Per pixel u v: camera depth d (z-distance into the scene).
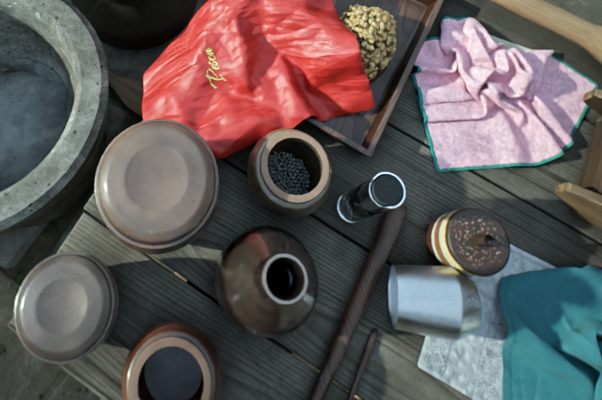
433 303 0.700
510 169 0.864
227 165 0.851
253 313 0.641
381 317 0.766
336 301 0.773
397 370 0.739
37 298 0.649
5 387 1.207
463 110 0.893
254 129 0.823
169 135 0.691
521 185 0.854
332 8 0.895
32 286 0.657
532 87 0.888
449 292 0.703
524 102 0.911
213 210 0.709
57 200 0.938
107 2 1.282
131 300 0.765
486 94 0.885
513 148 0.865
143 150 0.680
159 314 0.758
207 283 0.778
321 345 0.749
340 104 0.873
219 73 0.875
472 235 0.742
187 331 0.665
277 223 0.817
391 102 0.865
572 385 0.730
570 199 0.803
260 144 0.769
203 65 0.875
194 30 0.928
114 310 0.665
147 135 0.690
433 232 0.789
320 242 0.807
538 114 0.889
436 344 0.750
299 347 0.747
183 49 0.931
